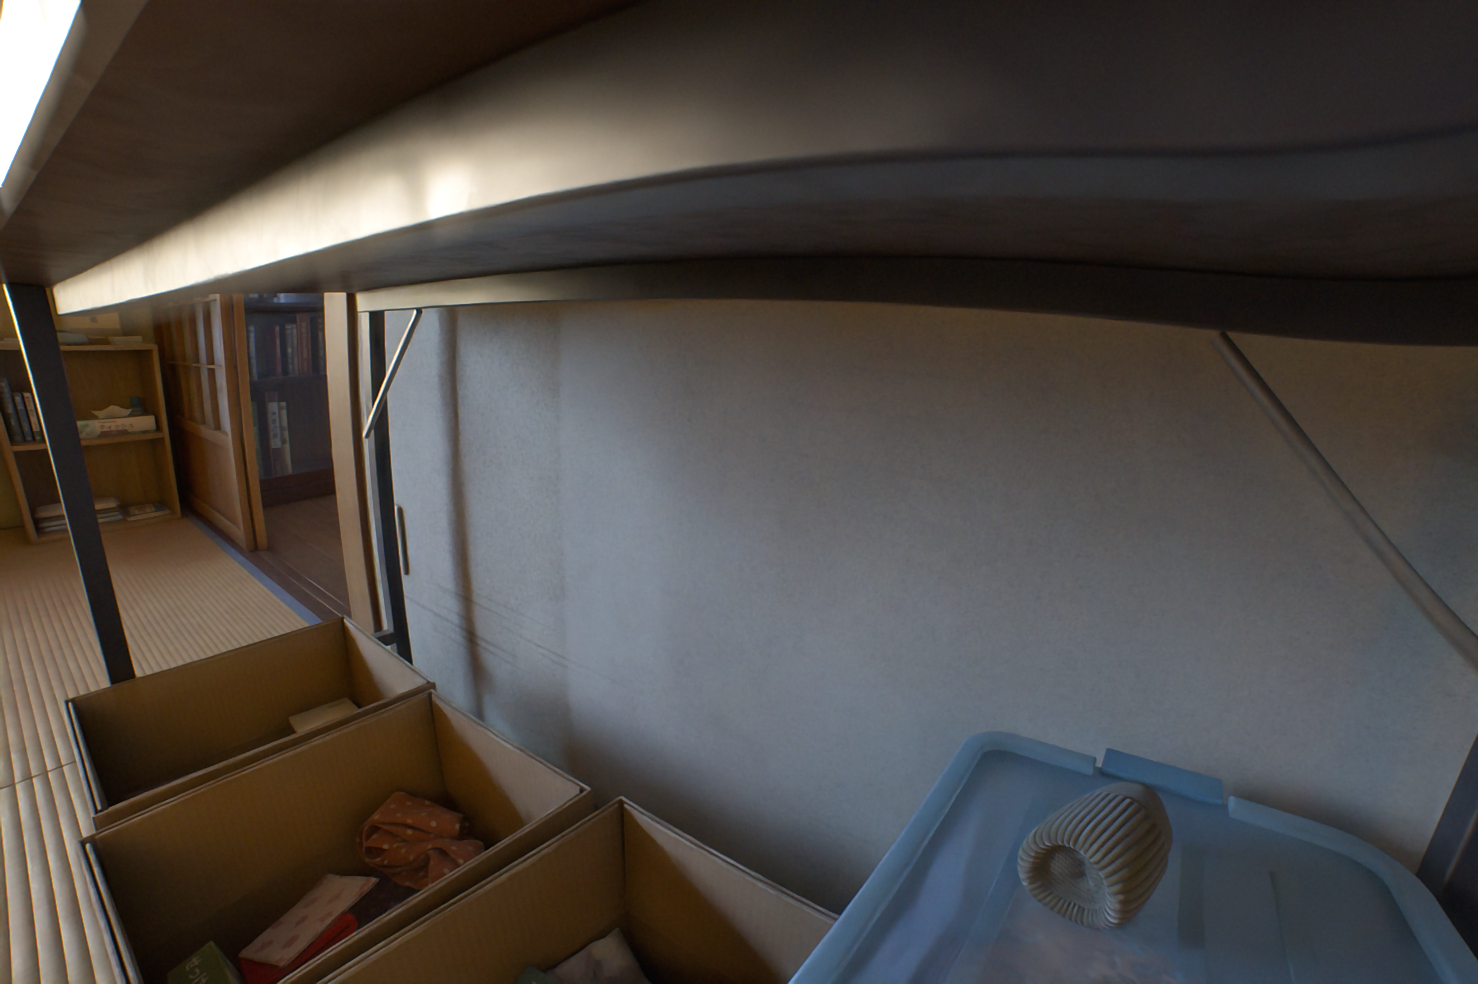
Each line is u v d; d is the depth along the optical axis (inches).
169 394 90.58
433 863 25.18
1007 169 2.91
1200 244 10.14
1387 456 14.77
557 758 39.25
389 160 5.52
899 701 25.02
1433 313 10.78
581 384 31.82
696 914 22.53
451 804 32.05
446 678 45.77
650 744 33.85
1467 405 13.76
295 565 71.49
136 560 69.17
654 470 30.07
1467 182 2.30
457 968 18.44
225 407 74.40
